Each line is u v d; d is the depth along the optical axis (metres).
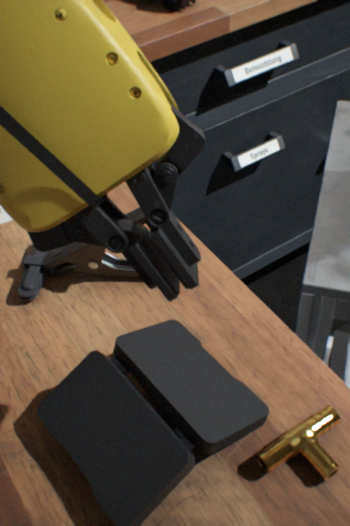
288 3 0.921
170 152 0.296
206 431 0.365
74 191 0.287
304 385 0.425
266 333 0.459
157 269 0.315
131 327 0.472
